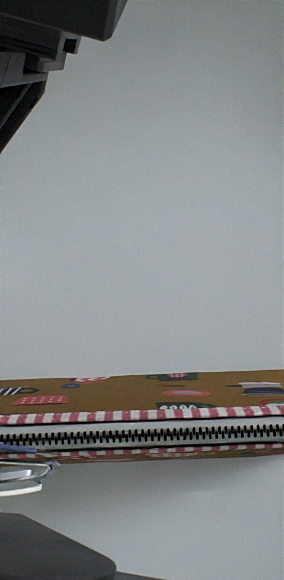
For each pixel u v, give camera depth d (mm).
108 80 628
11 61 311
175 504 613
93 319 619
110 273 621
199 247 622
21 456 494
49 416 499
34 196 623
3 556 179
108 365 617
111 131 626
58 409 521
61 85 627
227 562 611
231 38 630
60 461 562
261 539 612
